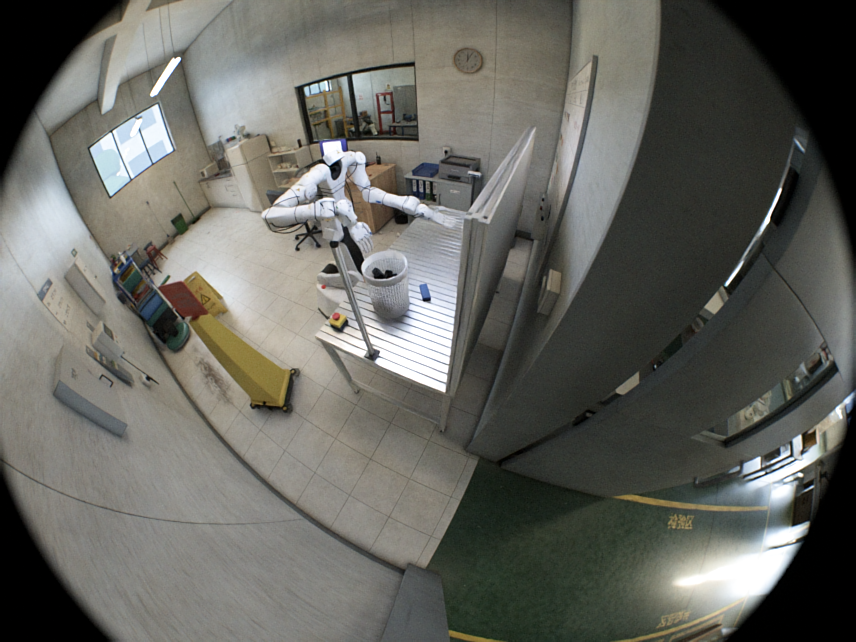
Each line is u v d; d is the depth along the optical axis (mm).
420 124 2394
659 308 284
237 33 1425
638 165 177
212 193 4339
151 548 201
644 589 617
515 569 1038
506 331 2156
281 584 457
